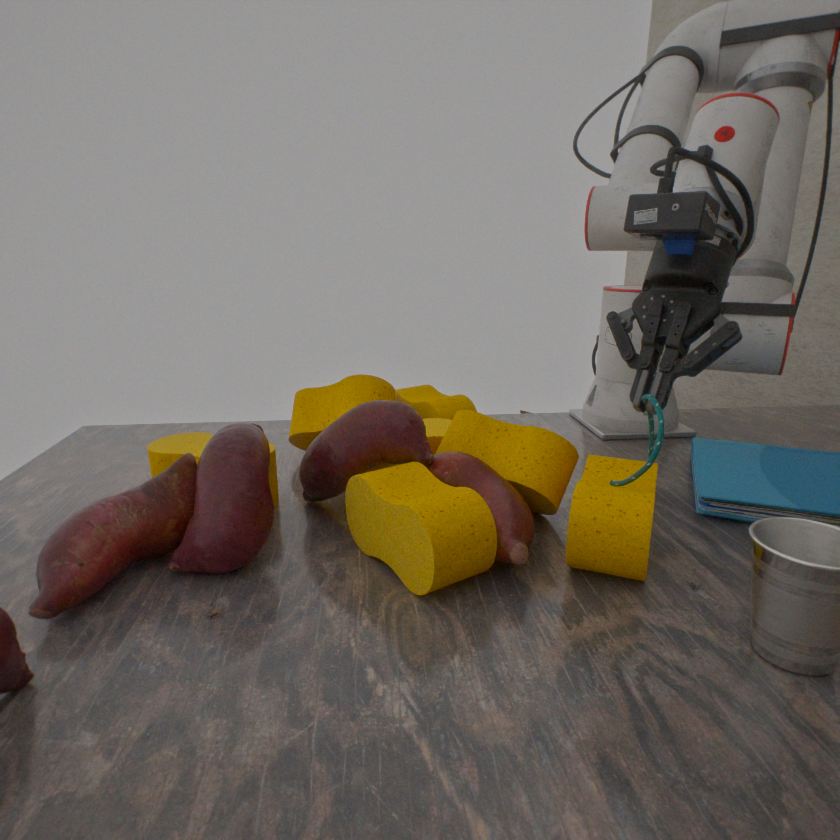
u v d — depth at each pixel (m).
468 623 0.469
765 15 0.843
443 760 0.345
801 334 1.747
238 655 0.433
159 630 0.461
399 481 0.557
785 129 0.837
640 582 0.527
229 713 0.380
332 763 0.343
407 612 0.483
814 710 0.385
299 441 0.812
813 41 0.825
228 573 0.540
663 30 2.416
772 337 0.816
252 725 0.370
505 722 0.373
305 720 0.374
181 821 0.310
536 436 0.624
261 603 0.495
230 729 0.367
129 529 0.522
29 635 0.456
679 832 0.305
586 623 0.470
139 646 0.443
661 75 0.855
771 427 0.980
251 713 0.380
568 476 0.629
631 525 0.499
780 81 0.836
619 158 0.789
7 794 0.326
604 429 0.934
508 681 0.407
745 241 0.594
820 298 1.676
